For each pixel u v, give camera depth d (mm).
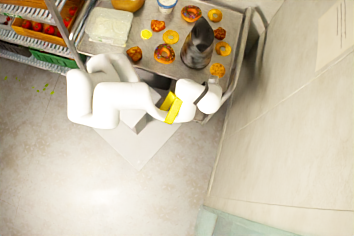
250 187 1187
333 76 739
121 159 2071
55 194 1950
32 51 1868
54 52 1647
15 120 2049
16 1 1221
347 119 617
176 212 2015
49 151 2024
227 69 1409
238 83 2111
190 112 965
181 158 2117
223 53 1421
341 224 505
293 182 811
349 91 636
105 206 1973
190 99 944
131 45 1390
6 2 1241
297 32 1119
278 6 1462
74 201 1955
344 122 628
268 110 1262
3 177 1926
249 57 1965
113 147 2074
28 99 2102
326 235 543
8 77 2127
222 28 1449
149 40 1406
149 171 2070
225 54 1420
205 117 2016
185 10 1424
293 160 861
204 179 2095
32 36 1616
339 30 746
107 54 1122
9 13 1254
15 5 1273
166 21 1443
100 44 1376
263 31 1738
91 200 1972
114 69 1109
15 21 1560
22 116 2064
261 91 1452
